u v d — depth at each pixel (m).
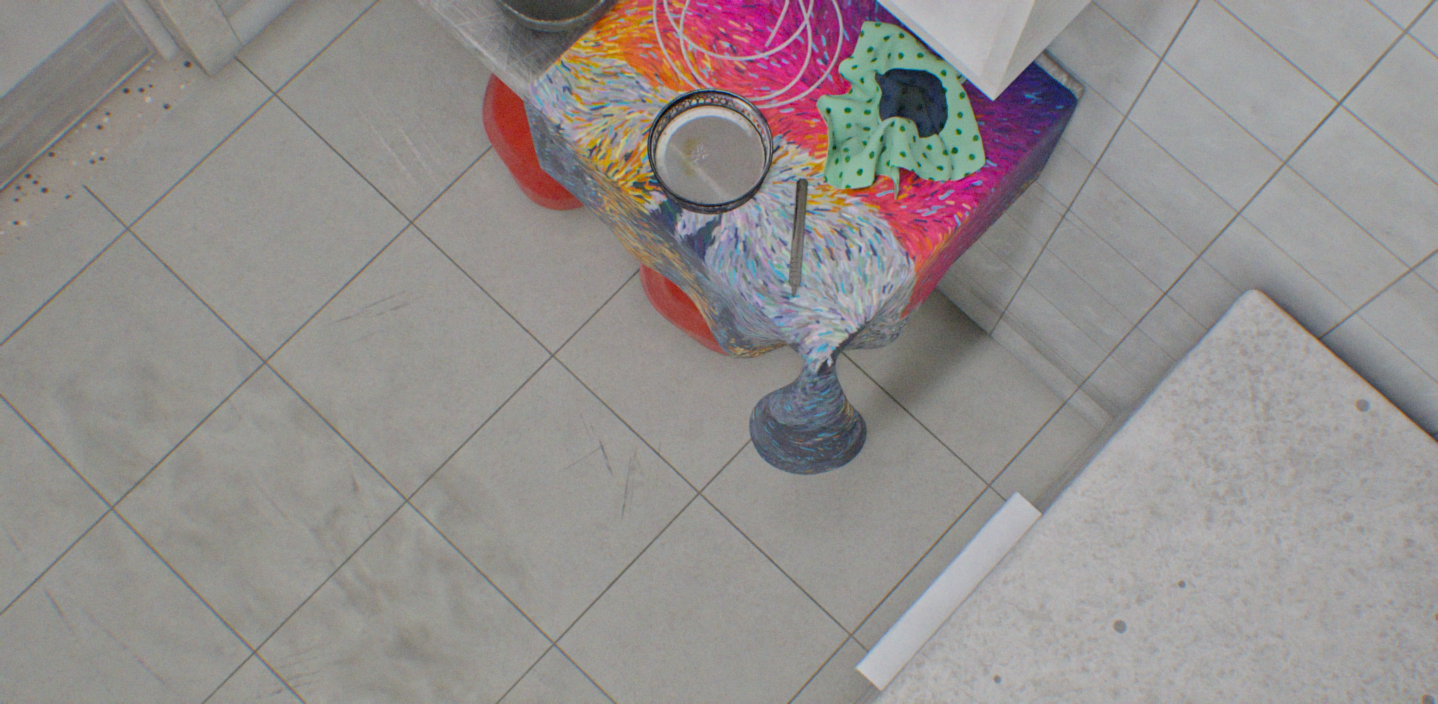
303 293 2.735
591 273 2.753
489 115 2.641
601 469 2.678
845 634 2.625
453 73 2.830
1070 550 1.808
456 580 2.632
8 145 2.679
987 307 2.653
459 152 2.798
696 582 2.639
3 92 2.575
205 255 2.747
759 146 1.847
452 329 2.726
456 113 2.814
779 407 1.937
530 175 2.638
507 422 2.692
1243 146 1.738
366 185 2.781
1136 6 1.688
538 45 1.878
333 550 2.639
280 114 2.807
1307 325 1.926
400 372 2.708
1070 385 2.642
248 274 2.741
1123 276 2.193
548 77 1.867
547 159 2.014
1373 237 1.687
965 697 1.770
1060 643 1.785
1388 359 1.848
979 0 1.447
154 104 2.806
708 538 2.656
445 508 2.658
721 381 2.715
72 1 2.547
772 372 2.721
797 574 2.645
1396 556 1.814
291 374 2.703
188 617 2.610
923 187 1.848
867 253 1.828
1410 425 1.850
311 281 2.740
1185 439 1.839
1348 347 1.894
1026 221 2.289
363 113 2.810
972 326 2.746
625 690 2.598
